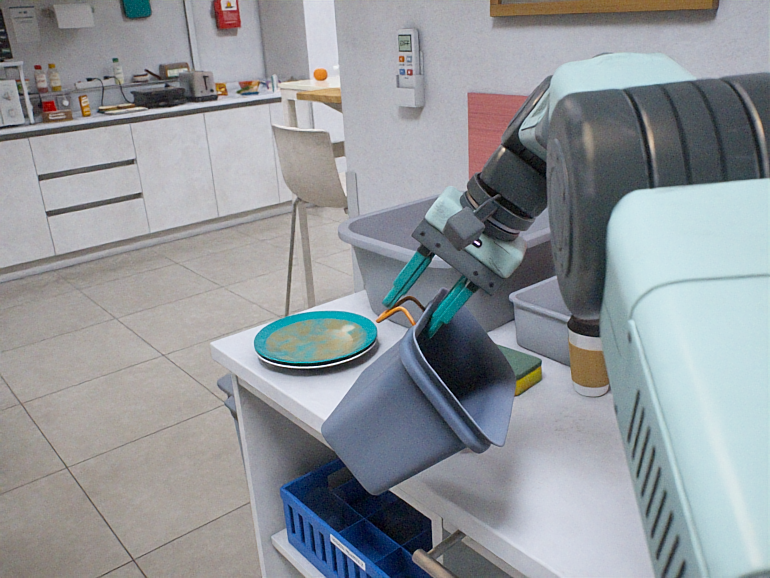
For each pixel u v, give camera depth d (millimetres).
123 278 4255
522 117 593
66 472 2424
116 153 4507
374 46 1583
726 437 195
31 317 3759
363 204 1776
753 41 974
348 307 1279
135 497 2274
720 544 180
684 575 198
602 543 690
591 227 272
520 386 954
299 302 3736
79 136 4345
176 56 5201
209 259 4497
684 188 262
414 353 626
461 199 658
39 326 3638
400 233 1325
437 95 1472
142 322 3608
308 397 987
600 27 1146
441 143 1502
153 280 4191
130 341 3400
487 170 624
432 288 1087
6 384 3061
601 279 280
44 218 4335
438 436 641
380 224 1293
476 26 1343
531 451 838
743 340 215
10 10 4480
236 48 5472
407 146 1588
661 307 230
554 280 1128
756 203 253
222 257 4519
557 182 307
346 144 1763
